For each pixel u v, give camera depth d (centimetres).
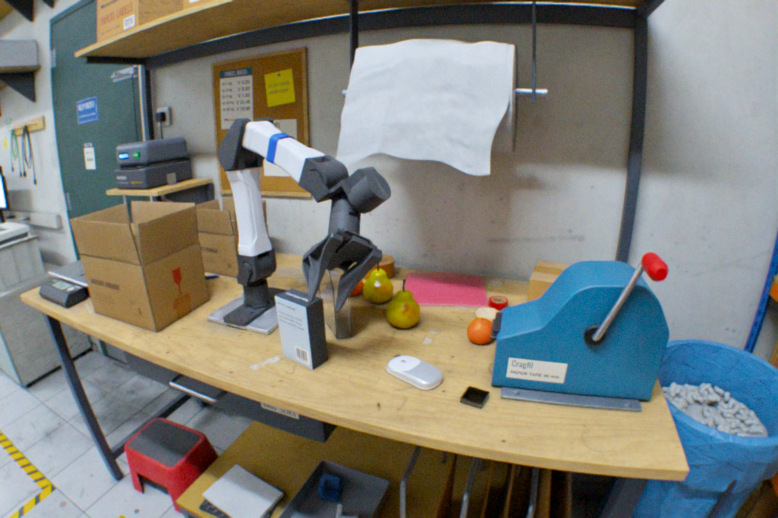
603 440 53.3
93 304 91.6
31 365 177.6
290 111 124.4
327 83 118.4
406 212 122.7
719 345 86.1
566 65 94.9
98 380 194.7
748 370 79.0
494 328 67.3
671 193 94.8
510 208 111.8
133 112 149.7
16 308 169.4
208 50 124.1
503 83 75.0
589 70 93.2
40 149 187.0
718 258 94.3
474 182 113.1
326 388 68.8
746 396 79.0
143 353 77.8
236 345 81.7
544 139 102.9
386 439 148.4
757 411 74.4
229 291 108.7
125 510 118.2
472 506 116.3
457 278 117.5
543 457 51.8
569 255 109.8
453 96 78.4
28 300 98.6
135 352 79.1
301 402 64.8
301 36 112.1
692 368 90.0
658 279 46.4
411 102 81.0
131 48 114.3
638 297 55.6
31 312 178.7
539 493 89.9
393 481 128.0
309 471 131.6
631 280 53.8
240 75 126.4
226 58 127.3
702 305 99.5
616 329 58.1
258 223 88.2
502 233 114.7
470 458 137.4
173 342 81.5
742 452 54.3
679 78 85.3
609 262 65.1
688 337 103.4
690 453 61.5
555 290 66.4
